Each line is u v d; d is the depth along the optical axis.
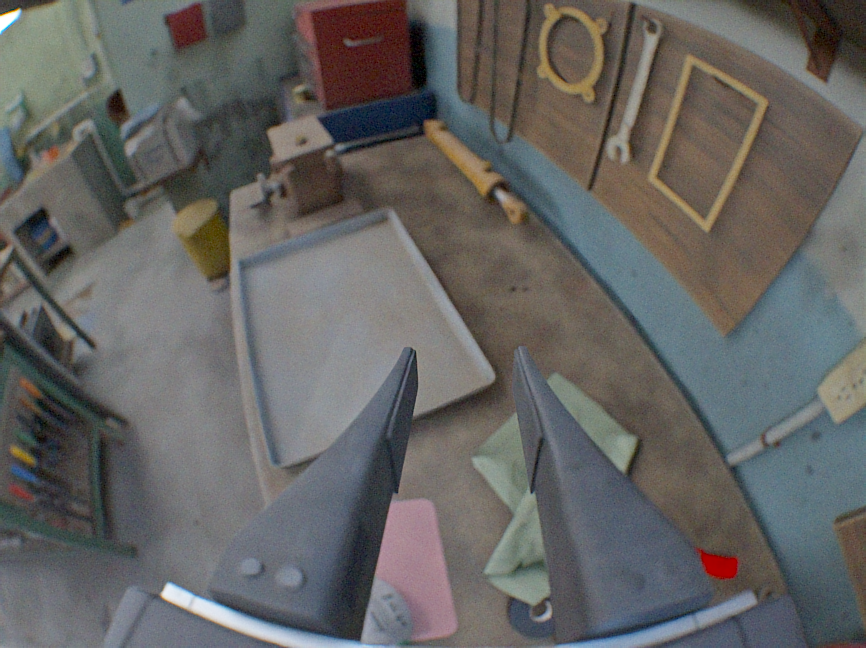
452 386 0.543
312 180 0.719
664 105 0.376
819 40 0.131
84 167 1.718
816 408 0.270
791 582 0.289
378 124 1.063
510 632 0.333
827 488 0.256
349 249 0.718
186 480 1.196
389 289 0.654
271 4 1.094
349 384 0.545
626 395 0.528
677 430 0.485
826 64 0.140
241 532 0.052
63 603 0.660
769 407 0.369
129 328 1.657
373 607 0.322
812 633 0.196
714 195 0.364
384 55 0.932
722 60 0.258
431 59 0.989
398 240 0.730
